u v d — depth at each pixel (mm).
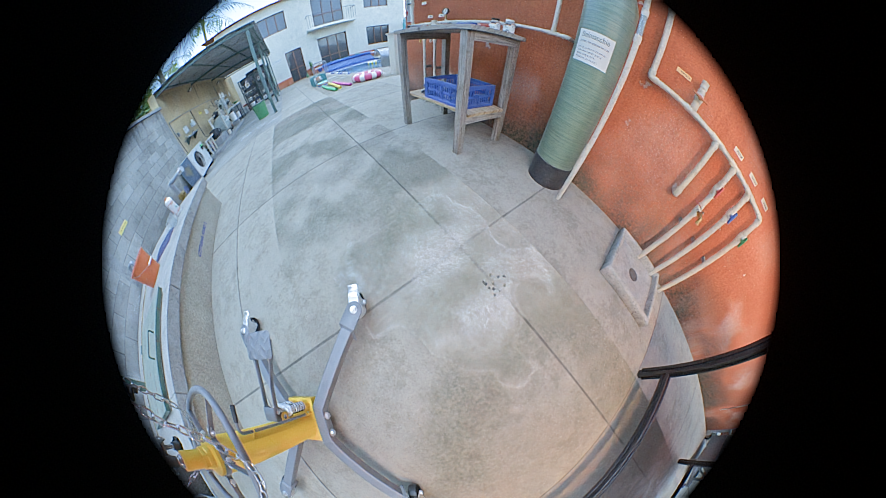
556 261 829
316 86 3055
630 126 522
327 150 1238
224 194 1130
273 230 887
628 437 376
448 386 600
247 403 445
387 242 853
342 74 3567
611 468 226
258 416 431
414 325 698
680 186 388
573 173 820
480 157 1159
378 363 629
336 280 767
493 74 984
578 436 458
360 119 1490
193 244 584
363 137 1297
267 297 709
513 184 1049
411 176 1053
